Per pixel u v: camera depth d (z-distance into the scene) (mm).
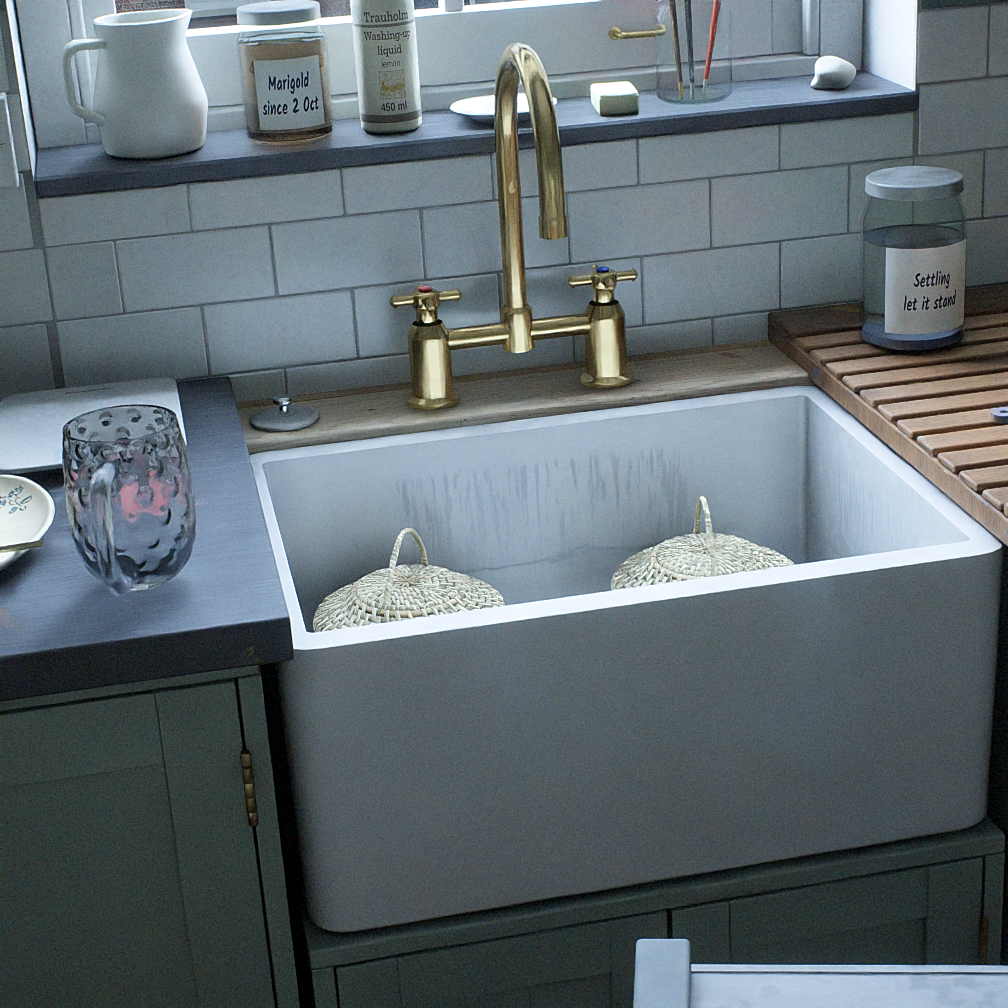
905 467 1729
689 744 1555
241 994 1549
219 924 1522
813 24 2110
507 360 2022
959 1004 1184
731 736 1561
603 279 1917
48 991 1521
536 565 1935
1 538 1567
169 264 1913
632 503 1934
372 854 1532
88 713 1435
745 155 1997
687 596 1504
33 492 1625
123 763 1456
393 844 1532
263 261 1932
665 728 1545
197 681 1444
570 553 1938
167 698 1444
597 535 1938
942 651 1573
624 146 1967
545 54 2083
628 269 2014
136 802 1478
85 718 1436
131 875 1500
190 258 1916
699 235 2017
